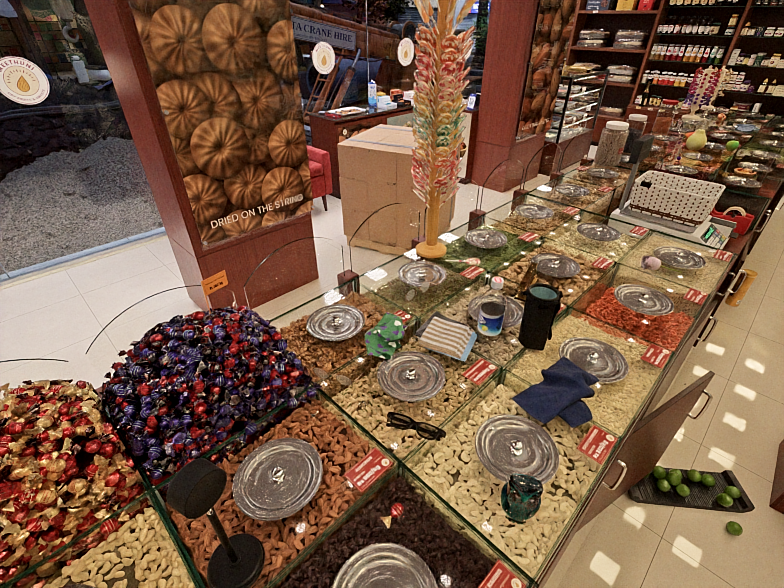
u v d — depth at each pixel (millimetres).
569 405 991
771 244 3704
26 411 815
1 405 802
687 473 1784
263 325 1110
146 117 2006
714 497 1732
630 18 5795
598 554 1570
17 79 2724
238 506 815
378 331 1195
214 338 1009
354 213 3417
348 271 1556
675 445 1970
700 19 5289
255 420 1000
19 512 707
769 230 3945
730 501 1668
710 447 1961
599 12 5765
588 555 1567
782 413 2130
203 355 951
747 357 2478
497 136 4494
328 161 3985
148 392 904
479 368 1137
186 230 2316
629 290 1476
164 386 907
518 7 3806
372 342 1188
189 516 559
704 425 2066
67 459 772
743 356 2485
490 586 703
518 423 987
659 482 1741
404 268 1583
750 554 1572
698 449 1952
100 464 789
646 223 2148
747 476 1838
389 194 3182
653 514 1697
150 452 855
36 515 728
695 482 1788
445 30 1224
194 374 917
